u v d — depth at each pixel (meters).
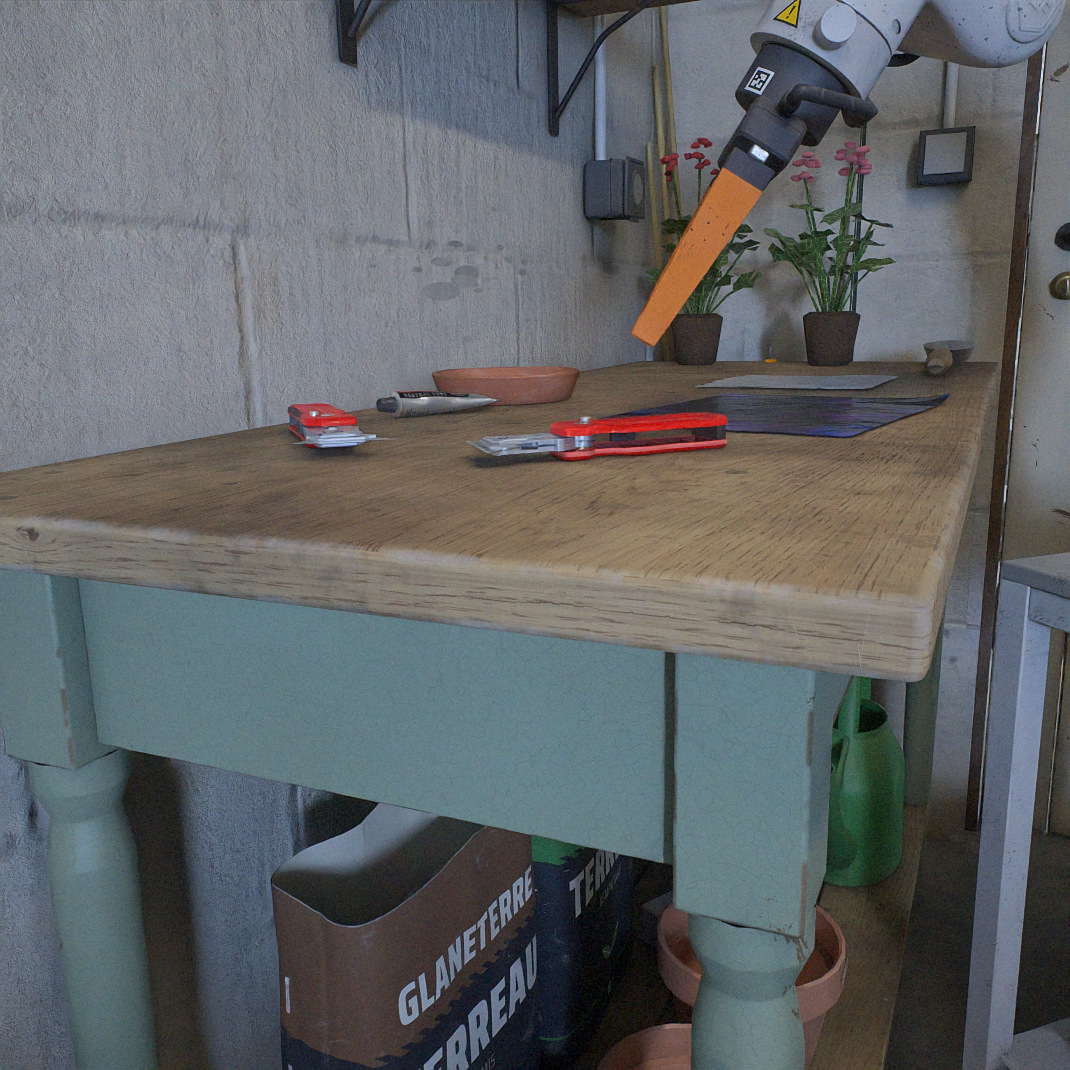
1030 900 1.630
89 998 0.625
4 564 0.501
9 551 0.497
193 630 0.540
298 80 0.866
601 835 0.462
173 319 0.756
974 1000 1.004
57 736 0.577
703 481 0.543
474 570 0.389
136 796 0.759
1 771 0.652
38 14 0.636
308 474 0.593
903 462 0.591
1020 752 0.926
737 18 1.661
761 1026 0.438
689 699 0.409
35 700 0.578
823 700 0.411
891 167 1.614
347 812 1.020
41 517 0.487
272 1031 0.933
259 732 0.536
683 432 0.749
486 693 0.471
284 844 0.929
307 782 0.530
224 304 0.803
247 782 0.873
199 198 0.772
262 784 0.892
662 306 0.589
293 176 0.869
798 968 0.434
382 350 1.008
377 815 0.870
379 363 1.005
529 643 0.456
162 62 0.729
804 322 1.456
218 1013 0.863
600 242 1.523
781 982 0.433
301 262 0.886
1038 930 1.553
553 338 1.381
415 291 1.055
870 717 1.471
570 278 1.421
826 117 0.576
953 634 1.729
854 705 1.343
